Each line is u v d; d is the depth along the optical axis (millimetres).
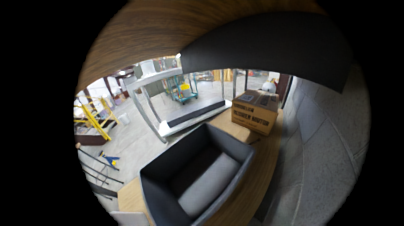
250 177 344
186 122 890
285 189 195
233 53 160
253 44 119
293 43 69
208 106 1017
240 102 584
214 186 315
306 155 196
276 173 385
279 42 85
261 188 280
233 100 616
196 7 51
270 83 1416
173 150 325
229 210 208
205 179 348
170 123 782
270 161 403
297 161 240
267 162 402
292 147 363
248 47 129
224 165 419
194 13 66
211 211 117
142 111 478
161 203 139
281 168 361
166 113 1427
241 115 646
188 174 366
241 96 677
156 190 181
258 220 158
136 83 356
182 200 234
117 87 7651
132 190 176
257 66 145
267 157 431
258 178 331
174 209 158
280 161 439
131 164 455
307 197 73
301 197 93
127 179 302
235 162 431
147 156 598
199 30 137
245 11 65
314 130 202
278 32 73
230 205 230
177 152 348
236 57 162
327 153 93
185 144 381
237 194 275
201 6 51
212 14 77
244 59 153
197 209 206
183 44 213
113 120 1029
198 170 392
